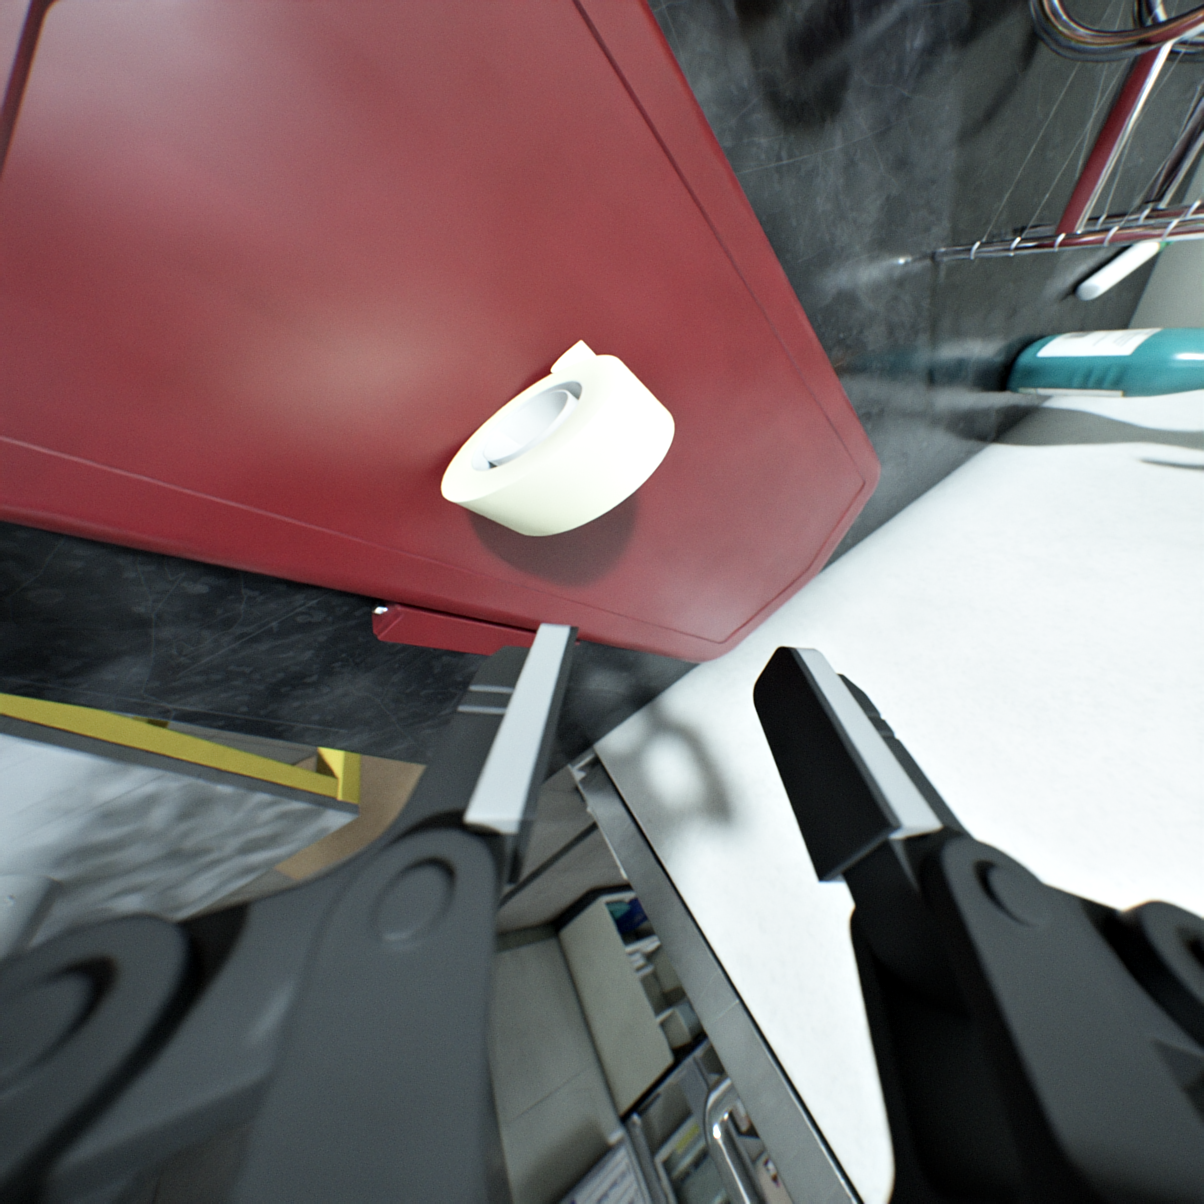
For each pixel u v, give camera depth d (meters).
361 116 0.074
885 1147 0.132
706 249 0.122
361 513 0.103
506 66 0.082
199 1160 1.364
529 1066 1.818
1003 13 0.161
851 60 0.140
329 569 0.104
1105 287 0.300
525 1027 1.943
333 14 0.068
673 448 0.150
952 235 0.210
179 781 0.300
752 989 0.168
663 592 0.185
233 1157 1.342
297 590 0.131
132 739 0.290
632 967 2.308
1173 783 0.174
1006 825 0.181
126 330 0.071
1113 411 0.364
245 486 0.089
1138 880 0.157
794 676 0.072
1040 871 0.167
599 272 0.109
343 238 0.080
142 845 0.309
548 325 0.108
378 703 0.168
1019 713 0.211
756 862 0.200
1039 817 0.179
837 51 0.136
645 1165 1.813
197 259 0.071
